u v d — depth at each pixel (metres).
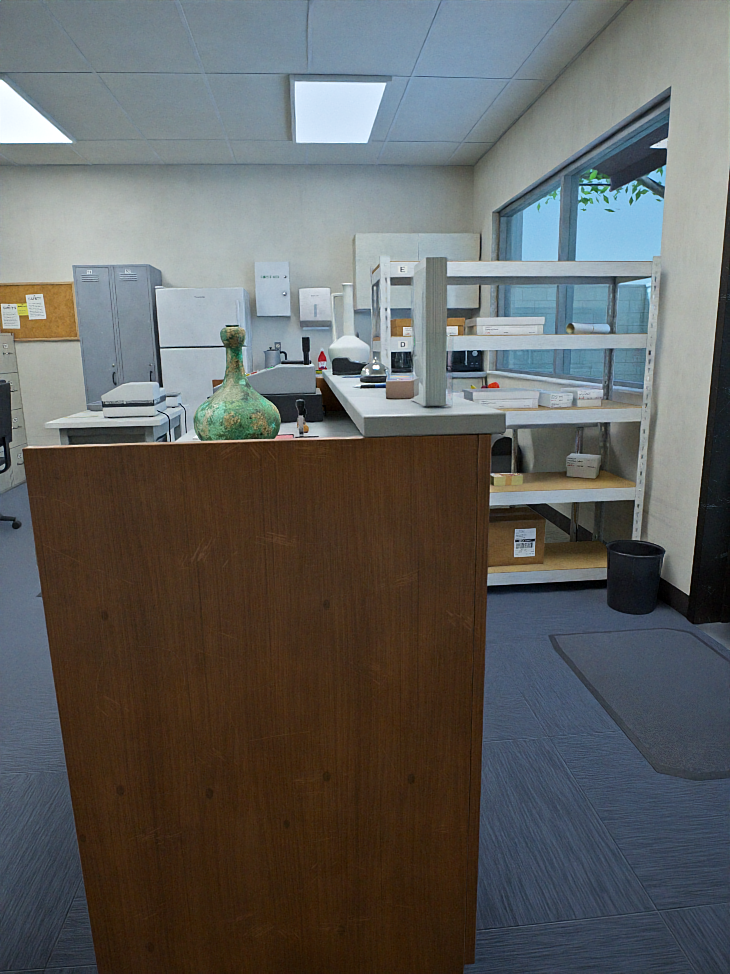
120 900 0.986
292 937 1.030
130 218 5.455
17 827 1.543
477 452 0.883
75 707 0.909
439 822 1.007
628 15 2.919
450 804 1.002
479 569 0.920
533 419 2.767
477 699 0.965
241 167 5.448
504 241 5.157
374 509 0.886
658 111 2.822
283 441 0.854
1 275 5.456
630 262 2.659
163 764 0.941
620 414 2.798
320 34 3.181
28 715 2.028
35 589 3.115
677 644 2.420
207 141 4.814
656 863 1.403
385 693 0.949
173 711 0.924
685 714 1.961
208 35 3.163
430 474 0.883
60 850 1.470
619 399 3.178
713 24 2.325
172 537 0.869
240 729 0.940
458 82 3.802
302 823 0.985
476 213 5.596
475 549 0.914
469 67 3.594
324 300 5.624
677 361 2.667
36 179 5.320
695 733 1.864
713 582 2.567
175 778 0.948
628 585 2.684
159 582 0.881
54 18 2.941
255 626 0.907
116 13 2.922
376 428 0.862
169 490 0.855
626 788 1.648
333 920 1.030
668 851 1.436
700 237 2.474
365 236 5.358
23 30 3.047
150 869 0.978
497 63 3.545
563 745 1.834
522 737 1.877
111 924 0.994
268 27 3.098
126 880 0.979
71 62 3.414
